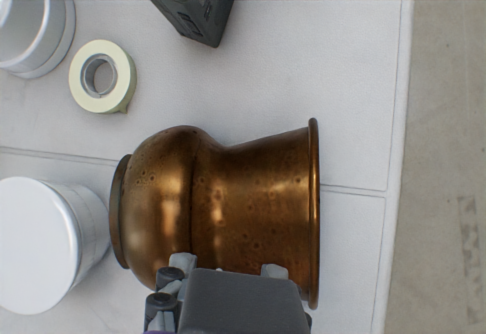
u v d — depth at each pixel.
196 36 0.368
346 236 0.392
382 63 0.388
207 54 0.399
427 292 1.113
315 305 0.301
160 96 0.402
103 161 0.408
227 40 0.397
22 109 0.412
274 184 0.291
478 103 1.097
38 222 0.317
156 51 0.402
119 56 0.385
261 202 0.290
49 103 0.410
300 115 0.394
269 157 0.303
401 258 1.116
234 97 0.398
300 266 0.287
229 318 0.110
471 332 1.105
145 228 0.291
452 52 1.100
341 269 0.393
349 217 0.392
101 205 0.397
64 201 0.322
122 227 0.304
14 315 0.416
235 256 0.300
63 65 0.408
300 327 0.111
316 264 0.278
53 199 0.315
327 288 0.394
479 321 1.103
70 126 0.409
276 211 0.286
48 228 0.316
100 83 0.406
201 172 0.302
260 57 0.395
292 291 0.129
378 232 0.390
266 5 0.394
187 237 0.291
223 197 0.299
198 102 0.400
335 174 0.392
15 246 0.319
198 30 0.335
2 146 0.414
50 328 0.413
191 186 0.296
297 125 0.394
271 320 0.112
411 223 1.113
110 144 0.406
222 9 0.366
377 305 0.393
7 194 0.317
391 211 0.391
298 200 0.283
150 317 0.182
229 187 0.300
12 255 0.319
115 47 0.385
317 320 0.395
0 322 0.417
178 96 0.401
